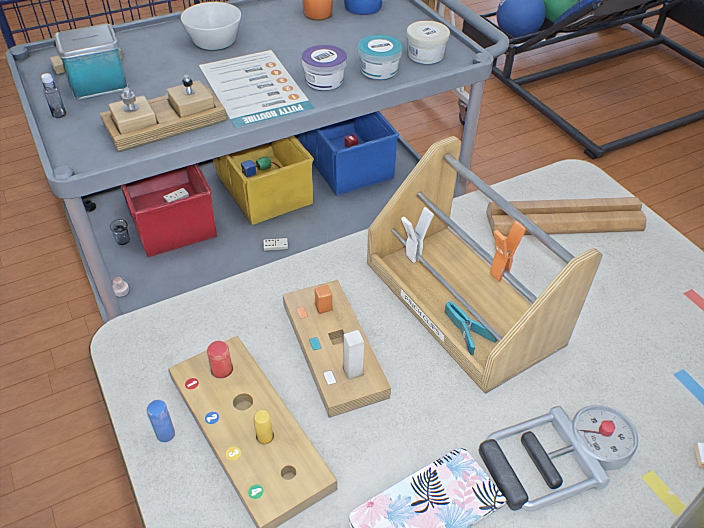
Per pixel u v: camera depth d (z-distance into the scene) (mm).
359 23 1366
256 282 1020
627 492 795
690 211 2284
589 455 804
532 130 2601
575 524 768
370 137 1639
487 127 2611
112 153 1057
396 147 1531
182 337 946
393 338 949
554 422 846
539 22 2842
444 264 1034
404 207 993
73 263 2080
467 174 940
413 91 1195
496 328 948
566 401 881
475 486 781
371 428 850
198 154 1067
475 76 1242
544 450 811
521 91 2717
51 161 1041
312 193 1506
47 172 1003
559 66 2854
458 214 1132
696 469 817
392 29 1350
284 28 1347
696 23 2892
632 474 811
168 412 808
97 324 1916
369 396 858
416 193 988
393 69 1211
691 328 968
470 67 1228
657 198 2329
